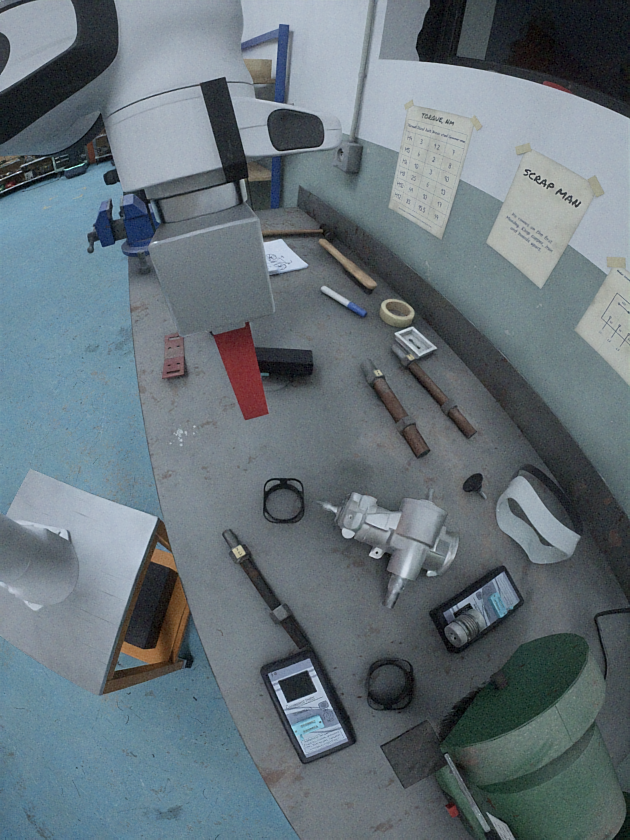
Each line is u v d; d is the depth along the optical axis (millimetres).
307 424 548
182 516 439
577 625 355
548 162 349
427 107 496
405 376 632
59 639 440
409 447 536
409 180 649
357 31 506
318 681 308
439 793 225
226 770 727
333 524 451
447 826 188
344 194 904
